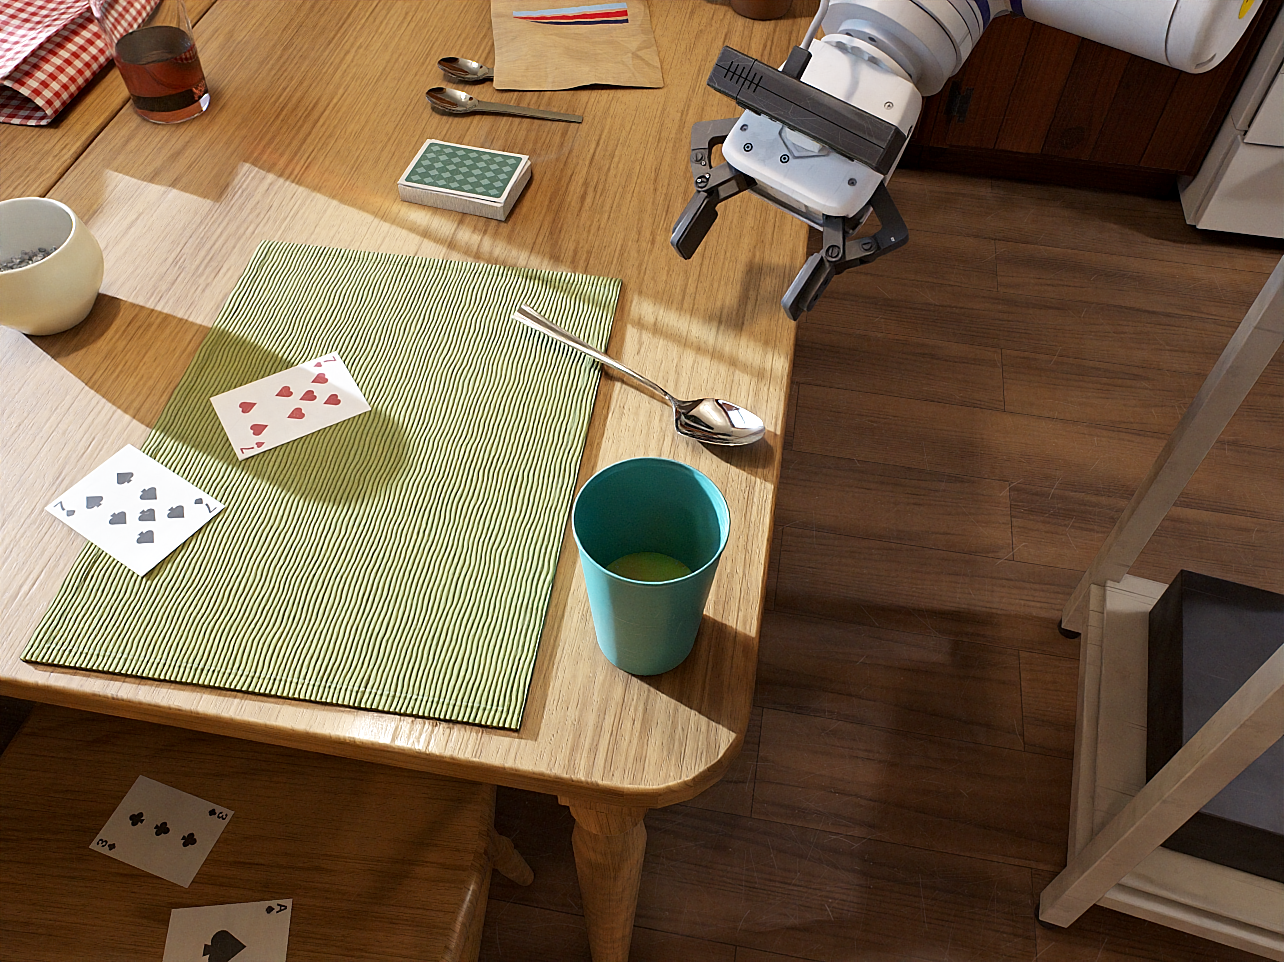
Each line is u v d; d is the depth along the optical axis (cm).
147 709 57.1
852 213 66.9
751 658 59.3
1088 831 116.6
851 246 67.5
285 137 90.4
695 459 68.5
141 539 63.2
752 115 68.9
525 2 105.0
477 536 63.9
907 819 130.9
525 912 123.1
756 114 66.4
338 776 86.3
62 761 86.7
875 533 158.5
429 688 57.5
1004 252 200.9
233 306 76.4
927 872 126.8
